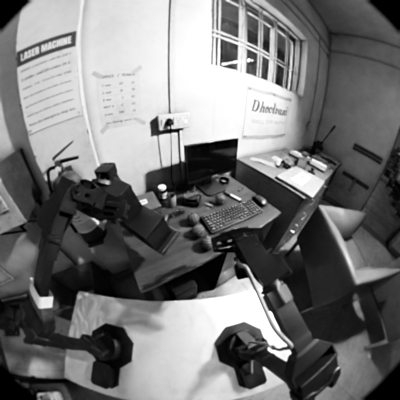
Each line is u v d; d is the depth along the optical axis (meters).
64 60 0.256
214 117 0.890
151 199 0.795
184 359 0.344
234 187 1.031
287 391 0.319
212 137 0.974
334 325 0.651
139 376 0.259
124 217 0.303
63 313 0.551
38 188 0.491
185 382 0.262
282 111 1.182
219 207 0.855
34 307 0.116
